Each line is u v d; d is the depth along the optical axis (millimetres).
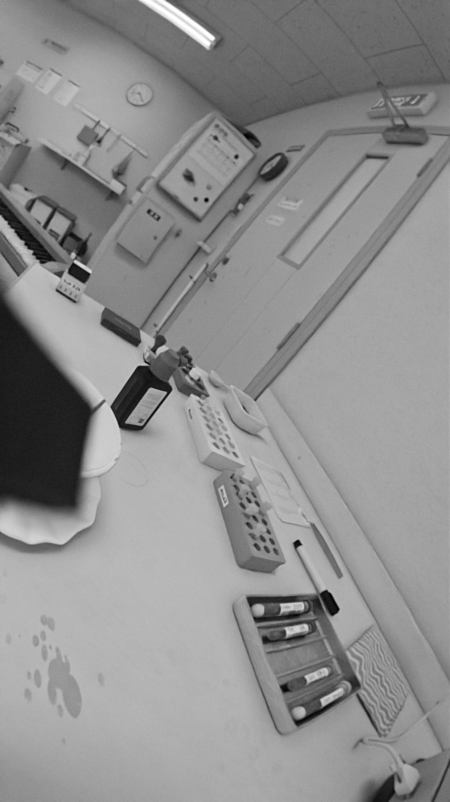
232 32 1454
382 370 680
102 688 142
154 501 342
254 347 1073
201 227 1907
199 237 1939
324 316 882
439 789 73
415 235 734
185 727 147
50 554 203
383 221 838
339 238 967
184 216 1841
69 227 3055
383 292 760
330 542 568
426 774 106
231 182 1781
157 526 314
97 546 242
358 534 542
